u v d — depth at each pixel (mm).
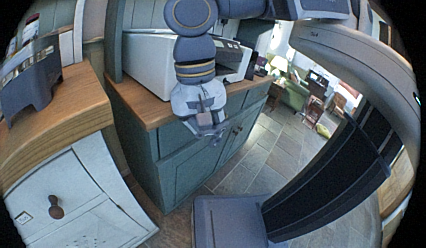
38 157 57
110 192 210
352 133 236
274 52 2062
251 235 535
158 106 297
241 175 1149
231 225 574
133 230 394
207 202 659
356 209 810
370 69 71
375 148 147
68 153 110
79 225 154
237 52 417
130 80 383
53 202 84
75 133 96
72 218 135
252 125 1165
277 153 1467
